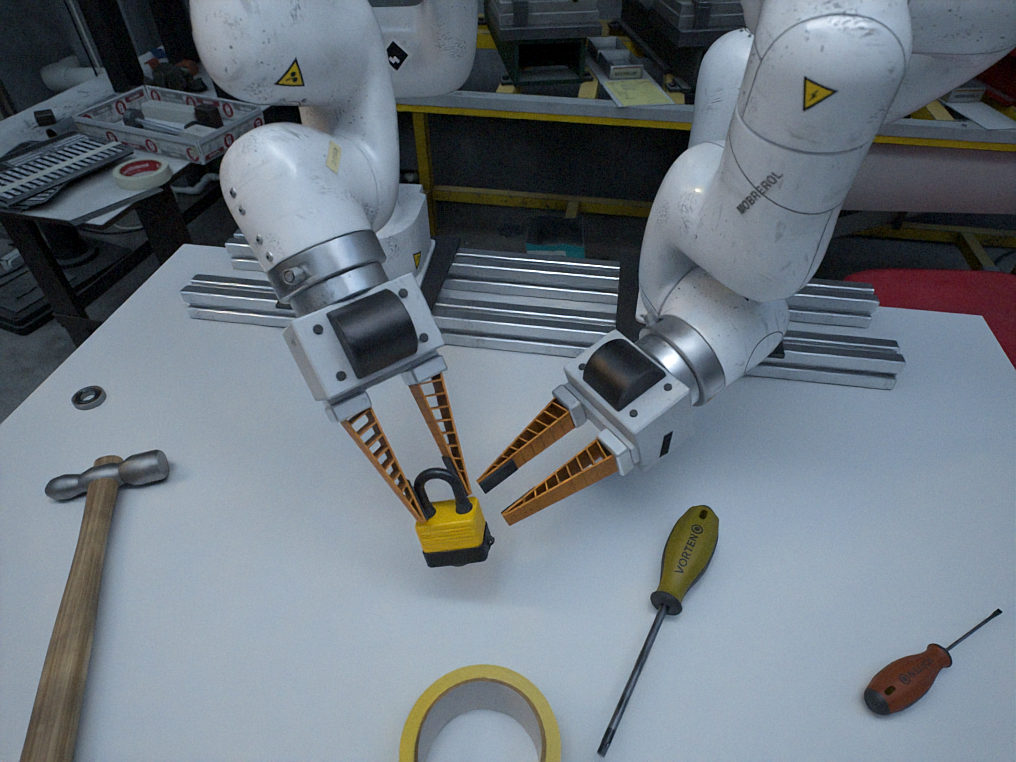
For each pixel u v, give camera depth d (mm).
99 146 1345
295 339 411
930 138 1289
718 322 483
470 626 503
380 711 457
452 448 474
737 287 439
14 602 515
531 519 576
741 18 1328
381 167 451
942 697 466
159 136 1349
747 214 392
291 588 526
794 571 540
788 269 413
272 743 441
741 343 484
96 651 487
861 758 436
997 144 1277
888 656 488
